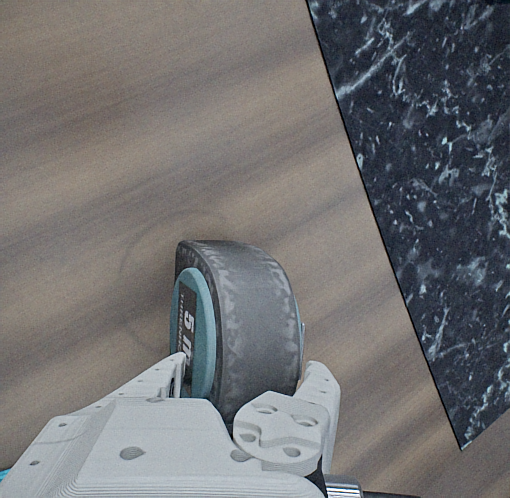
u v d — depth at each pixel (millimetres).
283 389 160
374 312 261
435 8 245
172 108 194
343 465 266
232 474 83
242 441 95
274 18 209
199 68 197
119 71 183
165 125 194
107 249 191
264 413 107
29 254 179
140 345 203
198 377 159
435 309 280
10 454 187
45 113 174
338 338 252
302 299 238
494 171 284
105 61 181
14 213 175
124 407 102
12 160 172
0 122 169
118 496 81
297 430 98
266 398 113
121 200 190
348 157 238
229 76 203
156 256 200
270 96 213
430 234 269
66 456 96
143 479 82
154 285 201
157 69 189
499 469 327
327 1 218
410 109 249
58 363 189
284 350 157
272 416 102
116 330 197
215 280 156
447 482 306
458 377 297
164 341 207
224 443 92
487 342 304
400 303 269
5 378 182
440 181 266
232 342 149
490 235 291
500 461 327
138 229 195
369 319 260
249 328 152
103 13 179
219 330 150
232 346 148
